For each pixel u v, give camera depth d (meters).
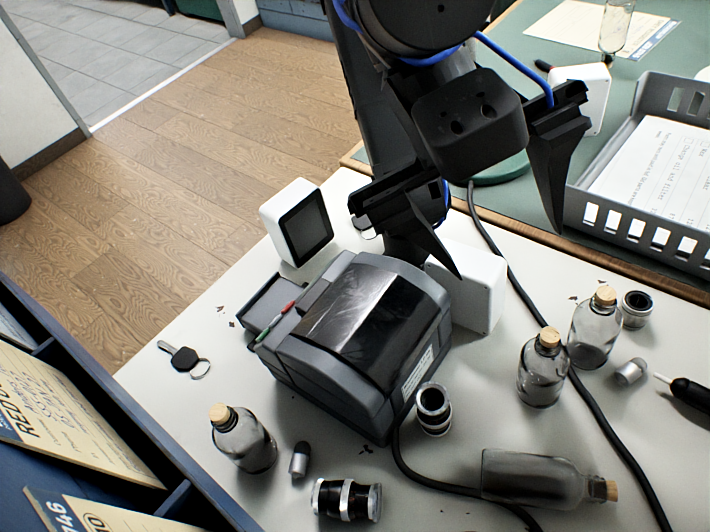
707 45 0.765
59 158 2.329
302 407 0.484
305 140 2.077
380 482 0.426
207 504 0.303
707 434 0.407
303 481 0.437
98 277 1.743
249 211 1.837
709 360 0.446
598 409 0.427
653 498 0.375
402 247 0.538
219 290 0.604
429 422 0.416
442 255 0.348
